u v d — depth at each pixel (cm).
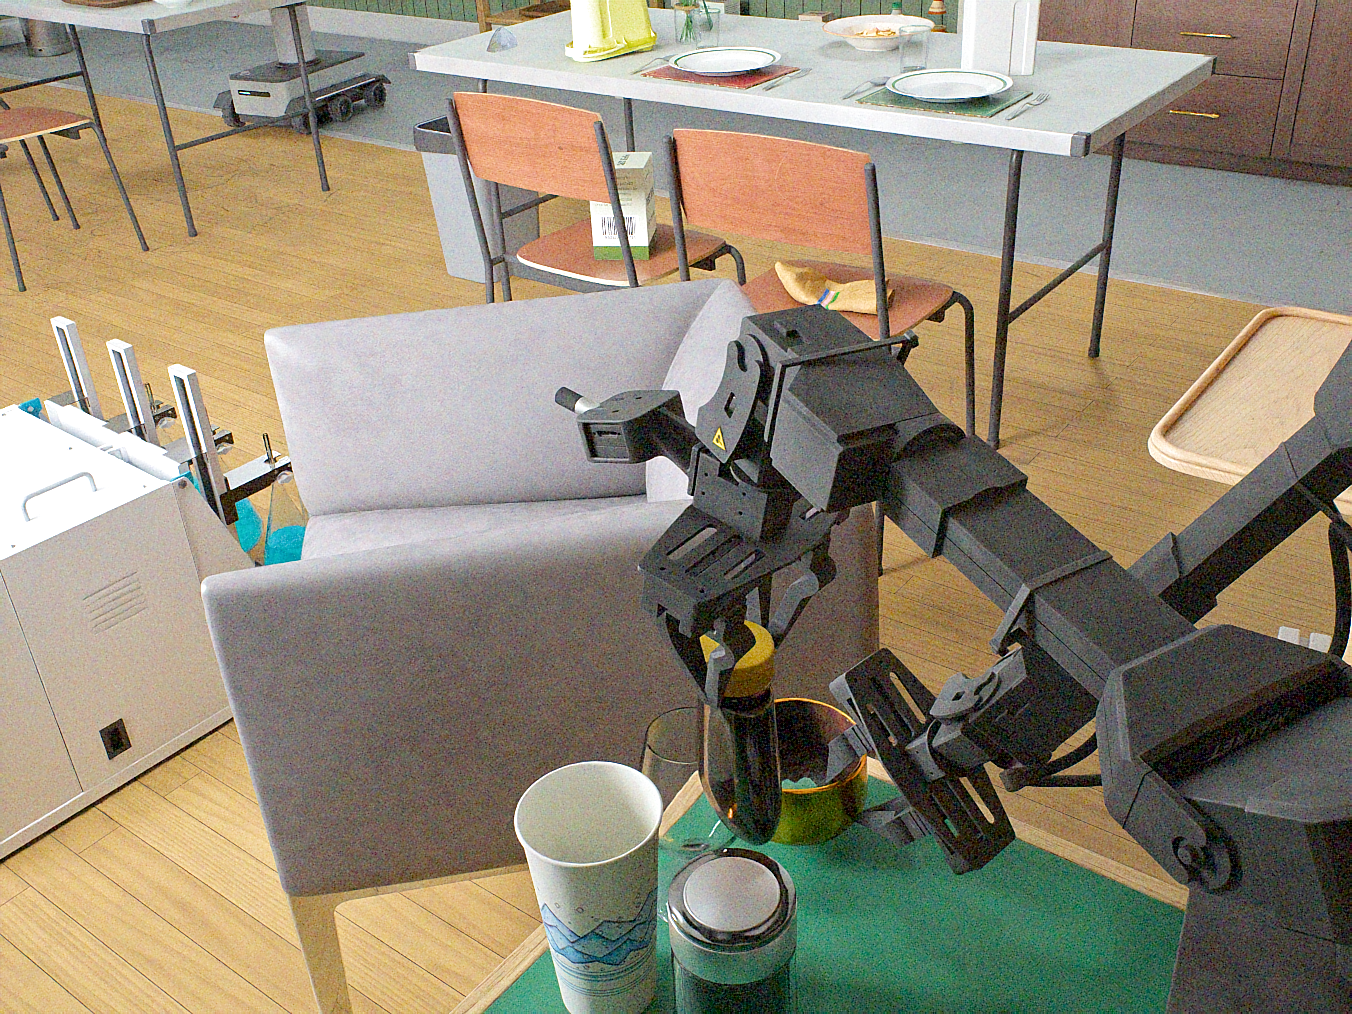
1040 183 461.4
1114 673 45.3
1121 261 392.1
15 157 560.0
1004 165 482.0
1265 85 441.2
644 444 68.9
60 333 227.4
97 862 196.7
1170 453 129.0
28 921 187.3
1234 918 83.7
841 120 272.6
